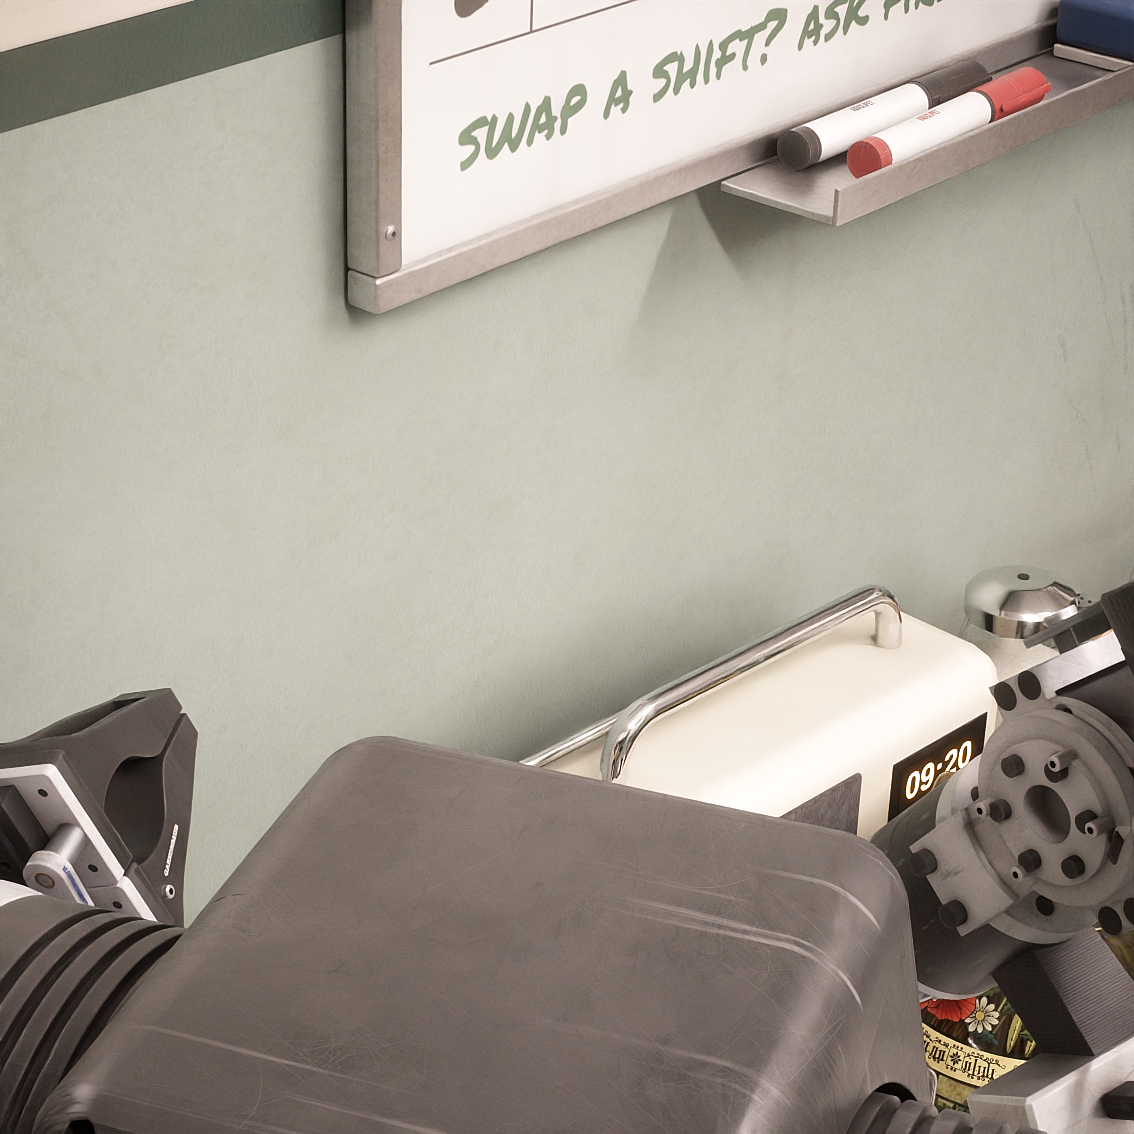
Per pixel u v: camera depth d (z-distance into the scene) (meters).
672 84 1.094
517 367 1.100
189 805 0.829
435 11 0.974
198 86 0.918
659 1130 0.380
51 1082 0.429
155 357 0.944
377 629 1.086
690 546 1.240
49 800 0.760
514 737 1.183
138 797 0.822
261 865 0.436
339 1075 0.389
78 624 0.958
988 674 1.234
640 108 1.083
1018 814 0.726
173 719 0.829
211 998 0.403
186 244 0.938
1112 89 1.239
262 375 0.988
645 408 1.178
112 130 0.895
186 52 0.909
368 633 1.083
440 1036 0.397
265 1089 0.385
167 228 0.929
